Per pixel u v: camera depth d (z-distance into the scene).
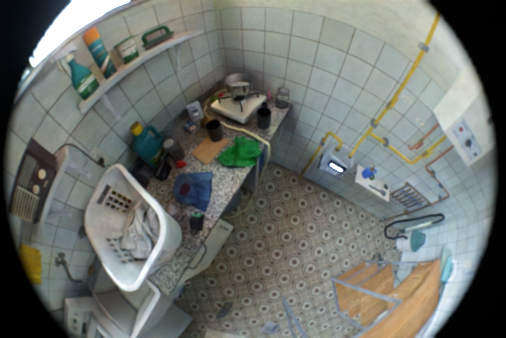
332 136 0.951
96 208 0.400
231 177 0.684
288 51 0.605
